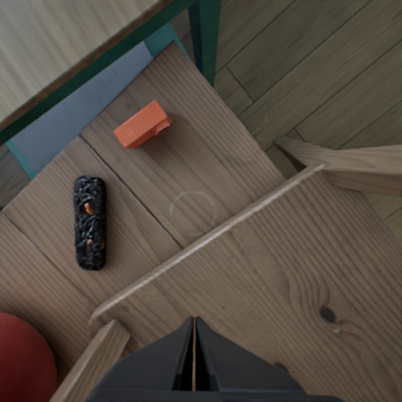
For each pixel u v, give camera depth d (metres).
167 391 0.057
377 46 0.929
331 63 0.951
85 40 0.261
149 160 0.322
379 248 0.296
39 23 0.261
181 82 0.300
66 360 0.394
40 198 0.342
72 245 0.353
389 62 0.937
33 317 0.382
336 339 0.324
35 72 0.271
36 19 0.260
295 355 0.332
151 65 0.299
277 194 0.293
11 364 0.277
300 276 0.310
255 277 0.314
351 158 0.249
